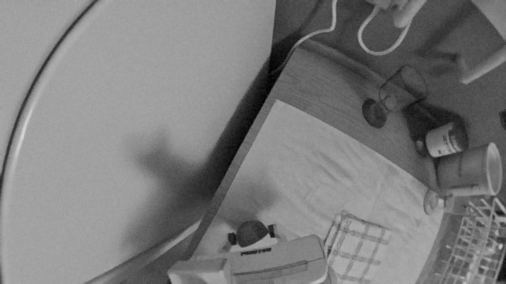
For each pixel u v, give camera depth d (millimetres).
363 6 223
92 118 91
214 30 174
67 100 66
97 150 106
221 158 508
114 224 154
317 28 334
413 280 268
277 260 205
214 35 180
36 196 57
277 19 362
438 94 270
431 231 292
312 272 176
